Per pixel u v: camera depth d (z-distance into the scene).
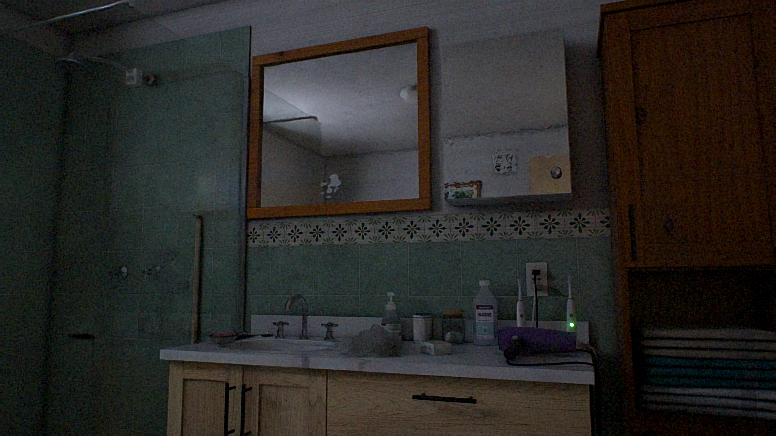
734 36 1.409
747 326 1.523
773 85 1.358
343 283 2.062
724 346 1.375
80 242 2.562
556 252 1.805
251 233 2.231
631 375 1.410
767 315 1.511
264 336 2.071
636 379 1.667
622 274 1.447
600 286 1.745
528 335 1.516
